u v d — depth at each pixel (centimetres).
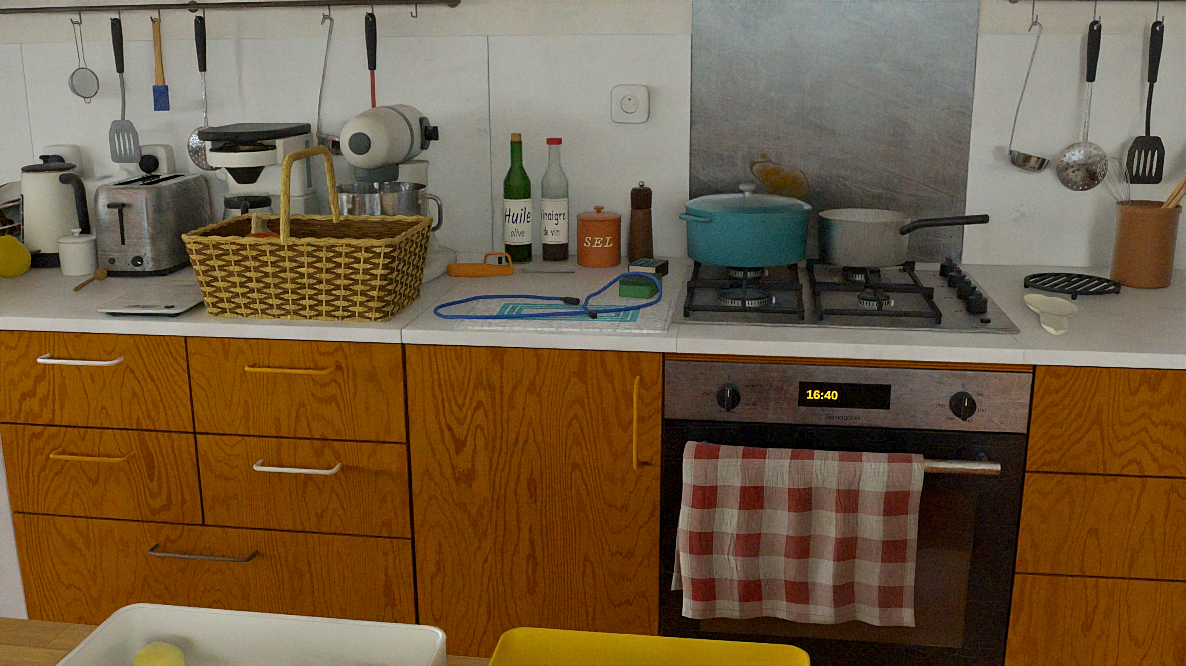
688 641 77.3
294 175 247.2
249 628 82.3
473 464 199.7
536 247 260.4
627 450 194.8
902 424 186.5
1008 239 244.4
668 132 249.4
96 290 226.5
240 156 231.1
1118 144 236.0
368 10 253.7
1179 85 231.3
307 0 255.1
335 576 209.6
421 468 201.4
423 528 204.4
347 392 199.8
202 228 205.8
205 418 205.3
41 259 248.7
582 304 209.7
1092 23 226.3
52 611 221.4
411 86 255.3
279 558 210.4
